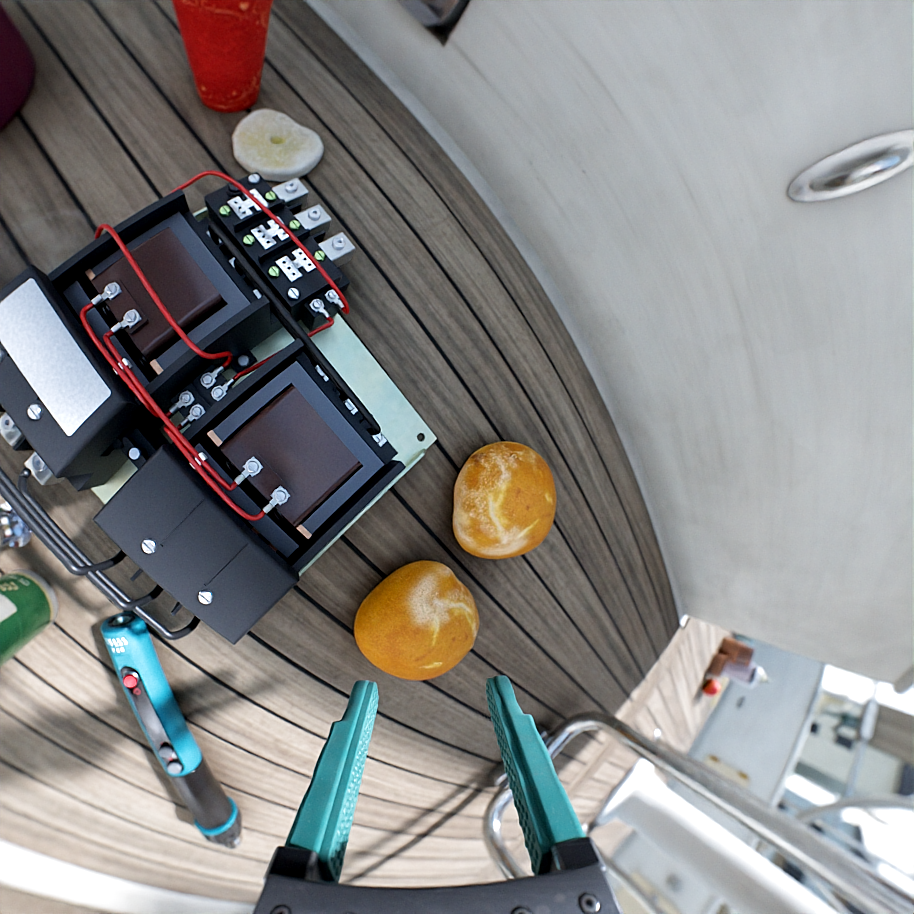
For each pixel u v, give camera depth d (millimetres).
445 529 266
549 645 341
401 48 187
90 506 144
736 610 431
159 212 112
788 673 929
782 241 136
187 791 137
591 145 183
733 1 60
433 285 249
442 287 253
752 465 274
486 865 352
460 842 312
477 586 285
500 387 284
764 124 96
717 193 148
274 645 204
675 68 104
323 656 222
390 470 181
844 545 215
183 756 143
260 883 180
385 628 198
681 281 219
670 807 469
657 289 242
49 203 106
